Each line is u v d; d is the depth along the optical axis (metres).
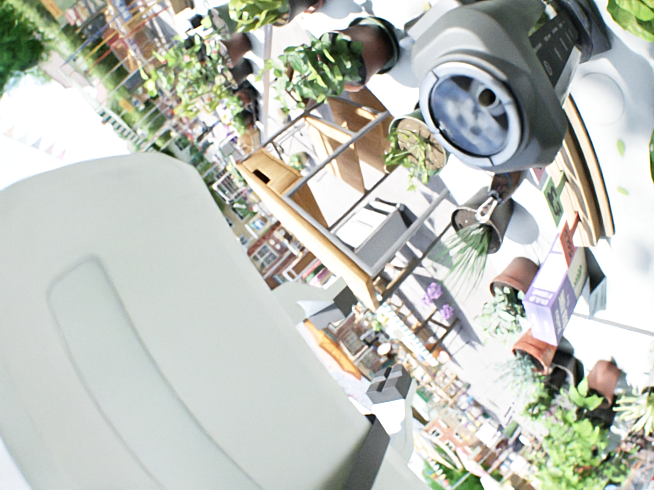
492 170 0.073
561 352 0.551
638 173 0.153
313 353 0.069
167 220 0.057
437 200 0.933
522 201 0.412
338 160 1.544
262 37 0.639
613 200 0.218
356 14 0.364
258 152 1.367
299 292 0.088
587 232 0.258
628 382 0.293
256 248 12.641
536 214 0.398
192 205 0.064
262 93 1.016
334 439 0.056
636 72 0.081
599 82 0.140
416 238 2.612
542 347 0.514
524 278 0.469
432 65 0.055
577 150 0.227
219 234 0.067
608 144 0.181
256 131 1.484
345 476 0.051
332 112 1.550
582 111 0.191
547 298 0.309
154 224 0.054
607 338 0.345
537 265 0.480
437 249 2.393
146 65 3.440
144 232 0.051
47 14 1.530
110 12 1.774
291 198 1.212
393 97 0.500
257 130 1.485
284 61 0.343
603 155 0.198
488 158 0.064
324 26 0.447
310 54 0.330
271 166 1.275
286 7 0.337
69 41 2.647
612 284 0.286
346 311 0.102
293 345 0.065
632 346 0.265
